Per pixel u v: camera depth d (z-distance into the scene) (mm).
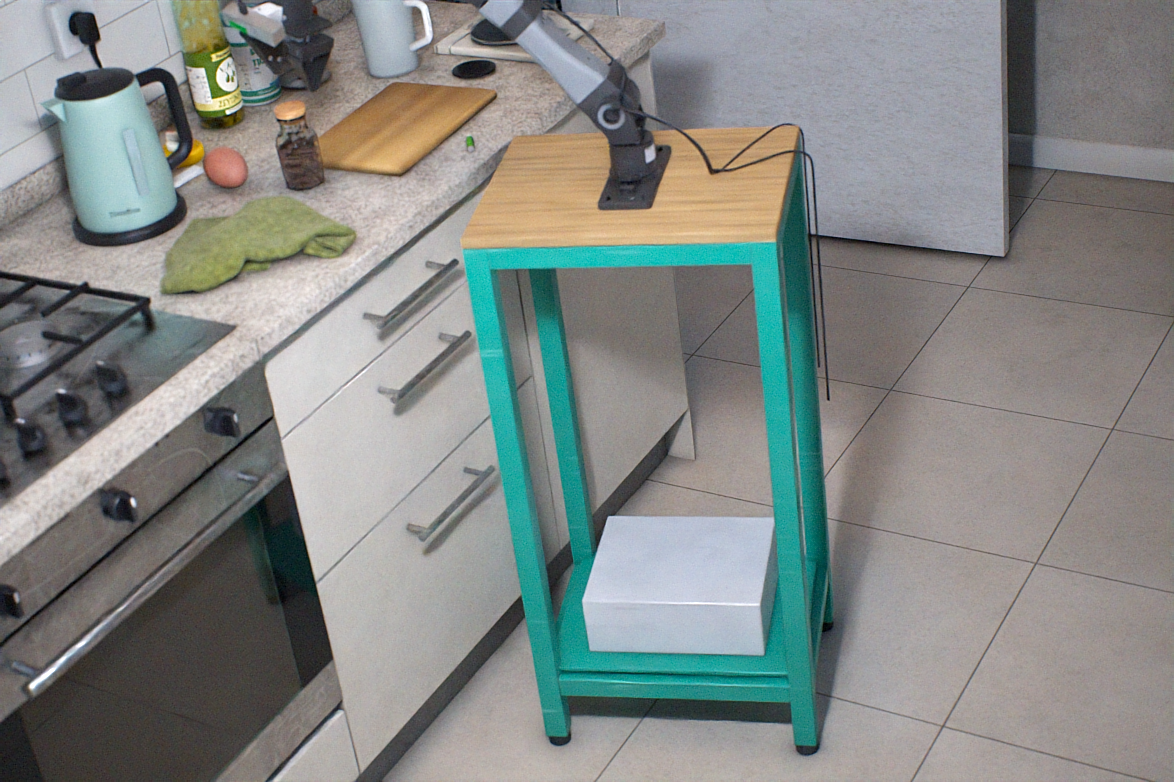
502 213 2645
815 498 3071
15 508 2160
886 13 4067
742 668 2924
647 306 3427
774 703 3071
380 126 2954
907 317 4079
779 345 2583
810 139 4313
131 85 2683
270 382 2525
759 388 3905
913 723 2990
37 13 2839
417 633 2938
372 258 2627
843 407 3804
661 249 2543
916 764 2910
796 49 4214
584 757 3017
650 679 2949
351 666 2796
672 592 2943
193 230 2738
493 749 3060
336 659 2760
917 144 4190
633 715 3088
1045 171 4597
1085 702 2982
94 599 2290
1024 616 3179
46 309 2500
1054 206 4435
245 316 2496
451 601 3009
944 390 3811
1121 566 3261
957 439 3656
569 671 2990
